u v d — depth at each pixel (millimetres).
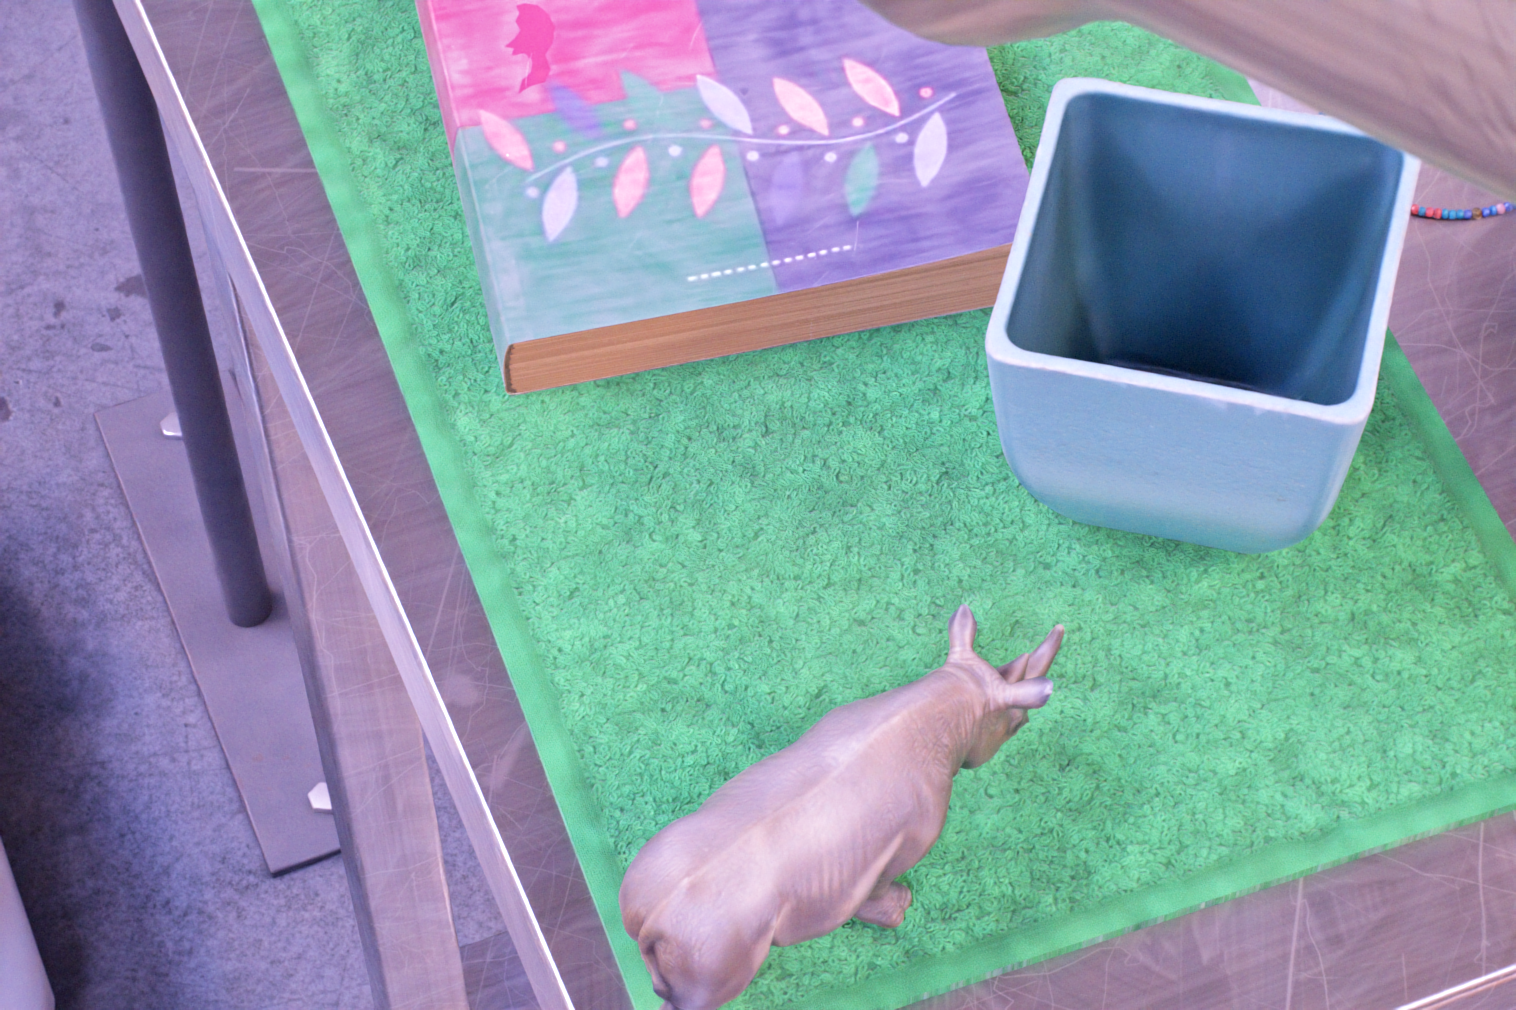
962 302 951
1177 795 871
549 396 942
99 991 1858
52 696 1959
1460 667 890
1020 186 943
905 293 942
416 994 1582
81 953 1871
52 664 1970
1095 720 883
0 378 2080
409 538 922
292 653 1964
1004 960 847
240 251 981
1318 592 903
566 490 925
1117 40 1007
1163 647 895
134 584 1998
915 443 931
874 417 936
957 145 954
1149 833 865
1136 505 881
